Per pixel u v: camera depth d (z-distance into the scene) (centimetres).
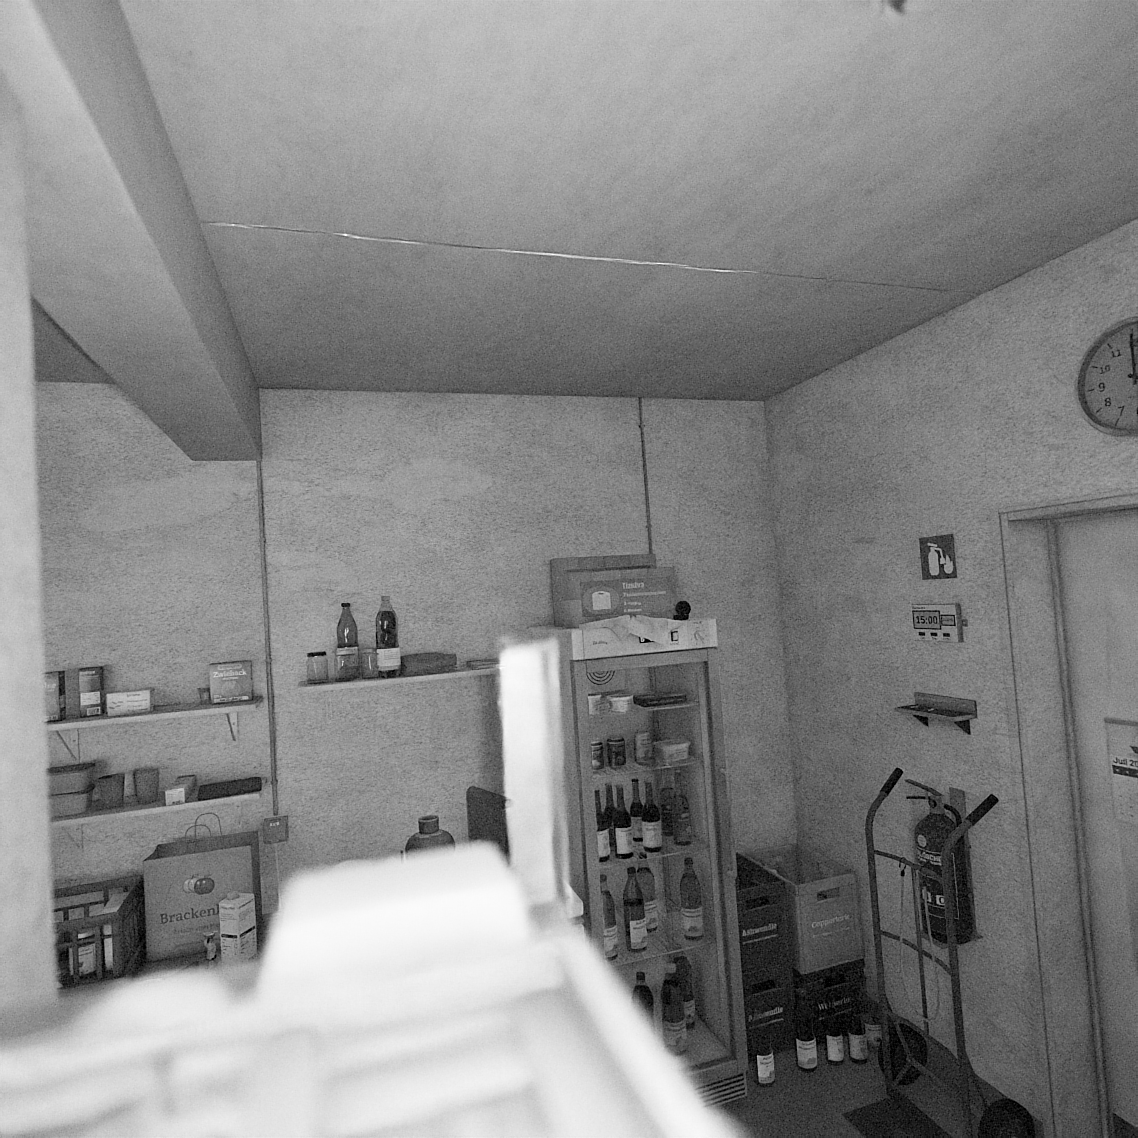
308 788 269.3
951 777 247.4
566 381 289.3
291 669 269.8
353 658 267.6
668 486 323.9
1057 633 225.1
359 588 279.2
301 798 268.4
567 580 255.2
